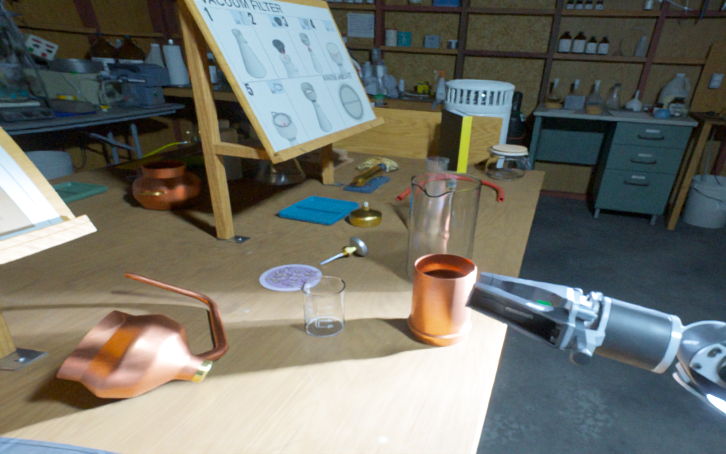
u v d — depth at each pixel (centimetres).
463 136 128.3
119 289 69.6
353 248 81.4
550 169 372.3
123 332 46.6
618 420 151.3
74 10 340.2
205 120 76.7
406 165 146.0
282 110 80.3
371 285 73.3
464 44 343.0
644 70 317.9
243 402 49.4
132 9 378.0
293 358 56.2
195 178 103.2
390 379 53.4
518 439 142.2
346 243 88.0
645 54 321.4
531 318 38.5
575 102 314.9
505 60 346.2
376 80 317.3
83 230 45.2
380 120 112.0
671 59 311.1
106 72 284.5
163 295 68.4
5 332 54.7
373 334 61.3
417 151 156.5
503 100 161.8
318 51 96.5
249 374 53.4
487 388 52.7
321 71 95.6
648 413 154.9
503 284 43.6
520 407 154.5
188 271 75.5
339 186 121.4
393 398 50.7
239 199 109.0
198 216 97.9
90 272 74.0
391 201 112.3
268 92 78.2
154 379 47.0
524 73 346.6
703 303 223.7
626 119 287.2
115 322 47.5
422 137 153.9
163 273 74.6
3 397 50.4
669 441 145.0
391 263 80.8
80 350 45.0
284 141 78.6
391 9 343.6
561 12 316.0
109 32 353.5
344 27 367.0
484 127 147.0
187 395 50.1
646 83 328.8
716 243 294.7
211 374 53.2
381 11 347.4
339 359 56.3
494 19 336.5
